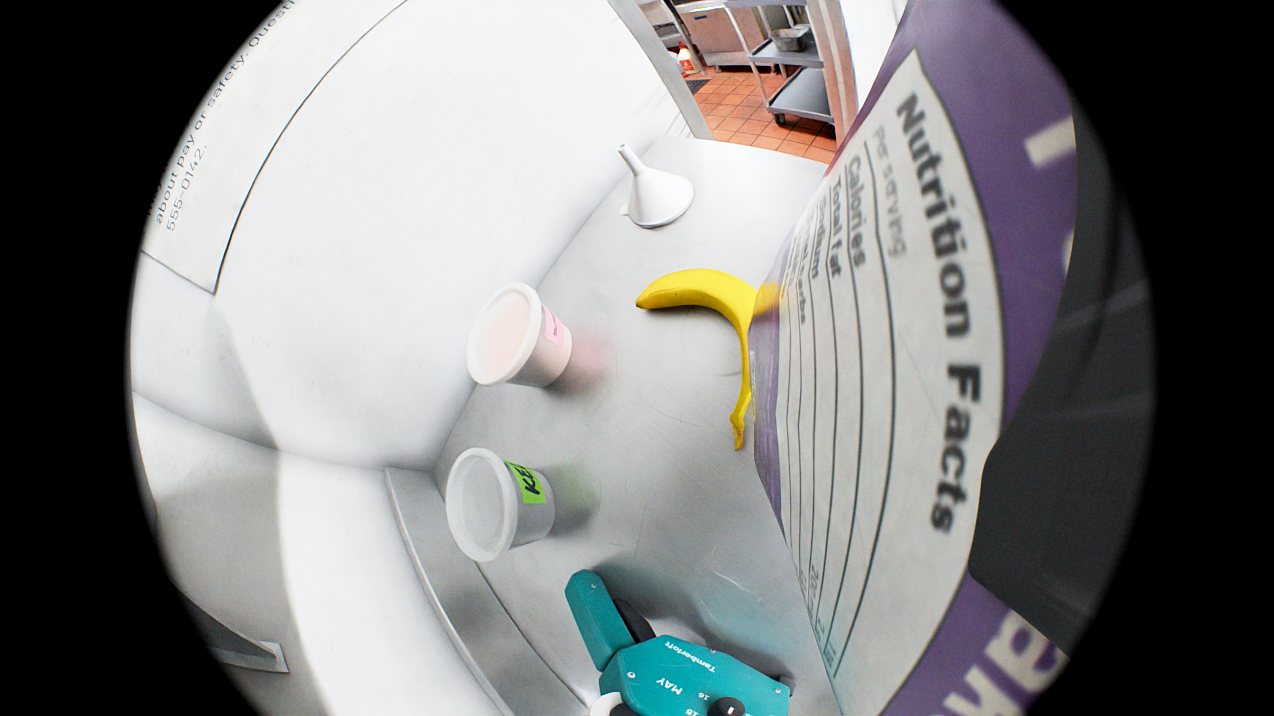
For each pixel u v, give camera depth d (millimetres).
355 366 315
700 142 388
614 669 157
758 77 1125
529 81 275
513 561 337
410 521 345
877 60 782
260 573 109
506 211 370
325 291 245
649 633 215
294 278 206
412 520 349
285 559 154
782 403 76
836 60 694
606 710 116
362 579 228
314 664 88
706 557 245
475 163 303
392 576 267
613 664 162
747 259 305
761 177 324
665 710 120
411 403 405
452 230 333
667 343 322
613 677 152
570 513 319
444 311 382
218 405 149
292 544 177
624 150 301
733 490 253
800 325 63
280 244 174
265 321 191
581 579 261
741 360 282
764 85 1586
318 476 287
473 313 416
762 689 150
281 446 250
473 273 385
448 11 144
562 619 285
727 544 241
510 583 331
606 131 390
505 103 277
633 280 366
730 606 221
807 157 1291
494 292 423
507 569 338
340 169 190
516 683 223
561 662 268
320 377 279
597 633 194
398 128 212
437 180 283
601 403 339
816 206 54
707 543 249
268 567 125
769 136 1437
